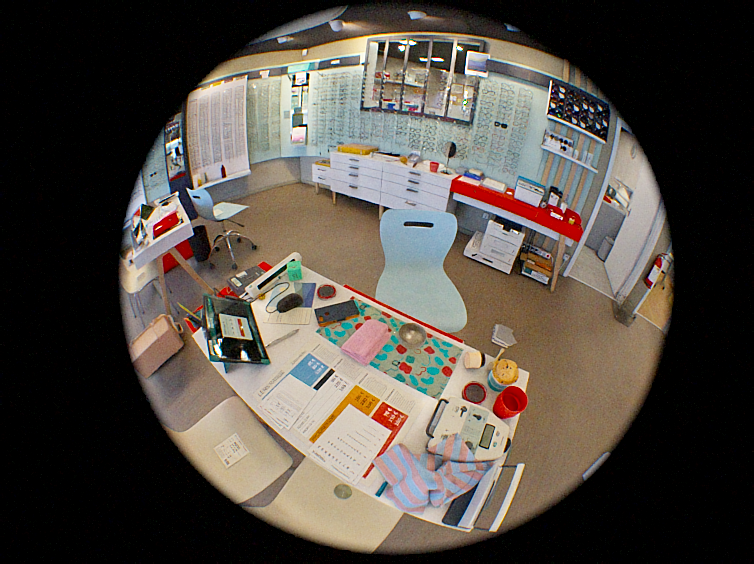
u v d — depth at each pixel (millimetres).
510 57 1570
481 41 1547
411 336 823
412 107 2509
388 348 789
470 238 2965
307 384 653
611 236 3028
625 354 1652
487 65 1698
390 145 2847
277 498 524
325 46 2328
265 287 930
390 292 1328
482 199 2237
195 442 579
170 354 1110
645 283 1808
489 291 2224
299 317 842
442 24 1425
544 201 2225
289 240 2557
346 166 2842
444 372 735
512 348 1729
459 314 1241
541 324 1942
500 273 2465
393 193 2732
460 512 378
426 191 2516
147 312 1463
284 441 1064
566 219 1973
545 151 1981
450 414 574
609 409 1223
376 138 2880
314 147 3420
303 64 2466
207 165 2643
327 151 3363
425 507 405
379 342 788
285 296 864
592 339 1818
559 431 1171
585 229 2168
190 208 2706
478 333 1827
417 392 677
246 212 3038
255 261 2225
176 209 1497
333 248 2508
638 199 2040
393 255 1411
